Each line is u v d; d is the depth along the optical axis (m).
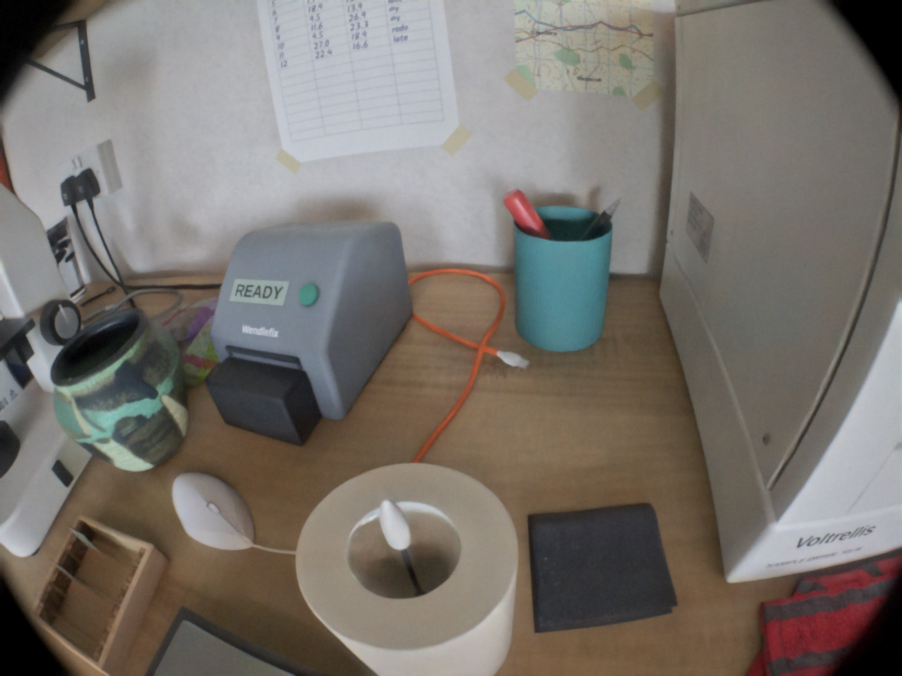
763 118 0.160
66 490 0.253
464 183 0.465
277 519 0.258
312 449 0.307
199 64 0.417
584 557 0.218
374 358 0.359
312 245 0.312
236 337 0.311
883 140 0.075
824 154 0.113
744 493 0.183
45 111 0.470
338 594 0.122
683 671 0.154
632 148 0.403
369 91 0.420
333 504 0.152
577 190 0.444
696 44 0.230
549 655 0.178
